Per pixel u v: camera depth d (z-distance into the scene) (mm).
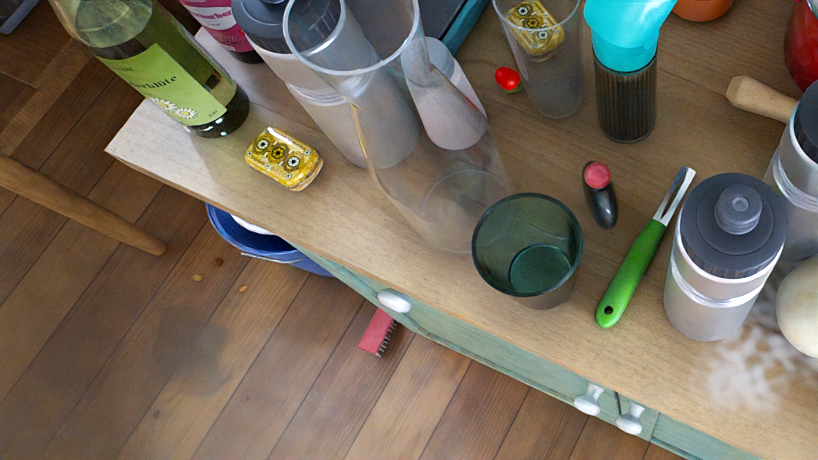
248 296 1482
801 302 551
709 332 545
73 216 1273
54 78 1143
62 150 1573
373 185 617
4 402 1401
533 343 578
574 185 623
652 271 600
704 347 581
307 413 1412
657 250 606
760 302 594
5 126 1105
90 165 1564
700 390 570
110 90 1623
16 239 1506
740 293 447
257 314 1471
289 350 1450
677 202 615
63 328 1450
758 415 565
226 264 1503
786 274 603
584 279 596
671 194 615
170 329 1456
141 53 511
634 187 624
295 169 597
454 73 556
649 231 597
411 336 1466
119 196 1543
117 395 1412
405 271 593
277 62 467
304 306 1479
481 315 584
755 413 565
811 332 547
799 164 459
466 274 594
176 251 1508
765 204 415
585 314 587
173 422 1399
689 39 673
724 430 560
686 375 573
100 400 1408
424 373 1443
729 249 406
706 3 650
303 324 1467
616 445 1410
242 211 606
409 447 1397
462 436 1407
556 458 1399
